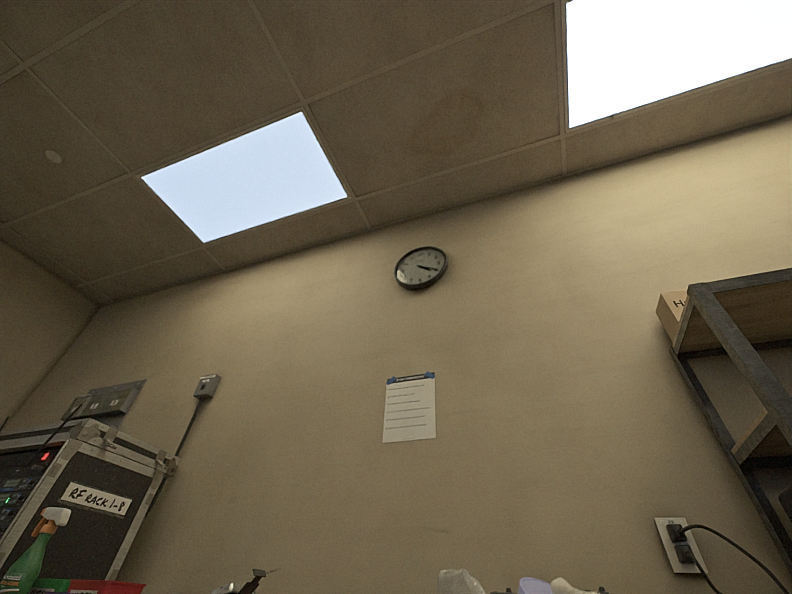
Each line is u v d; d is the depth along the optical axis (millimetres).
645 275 1477
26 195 2357
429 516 1185
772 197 1506
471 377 1459
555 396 1291
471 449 1276
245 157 2085
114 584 907
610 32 1567
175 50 1703
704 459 1030
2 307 2583
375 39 1628
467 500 1176
